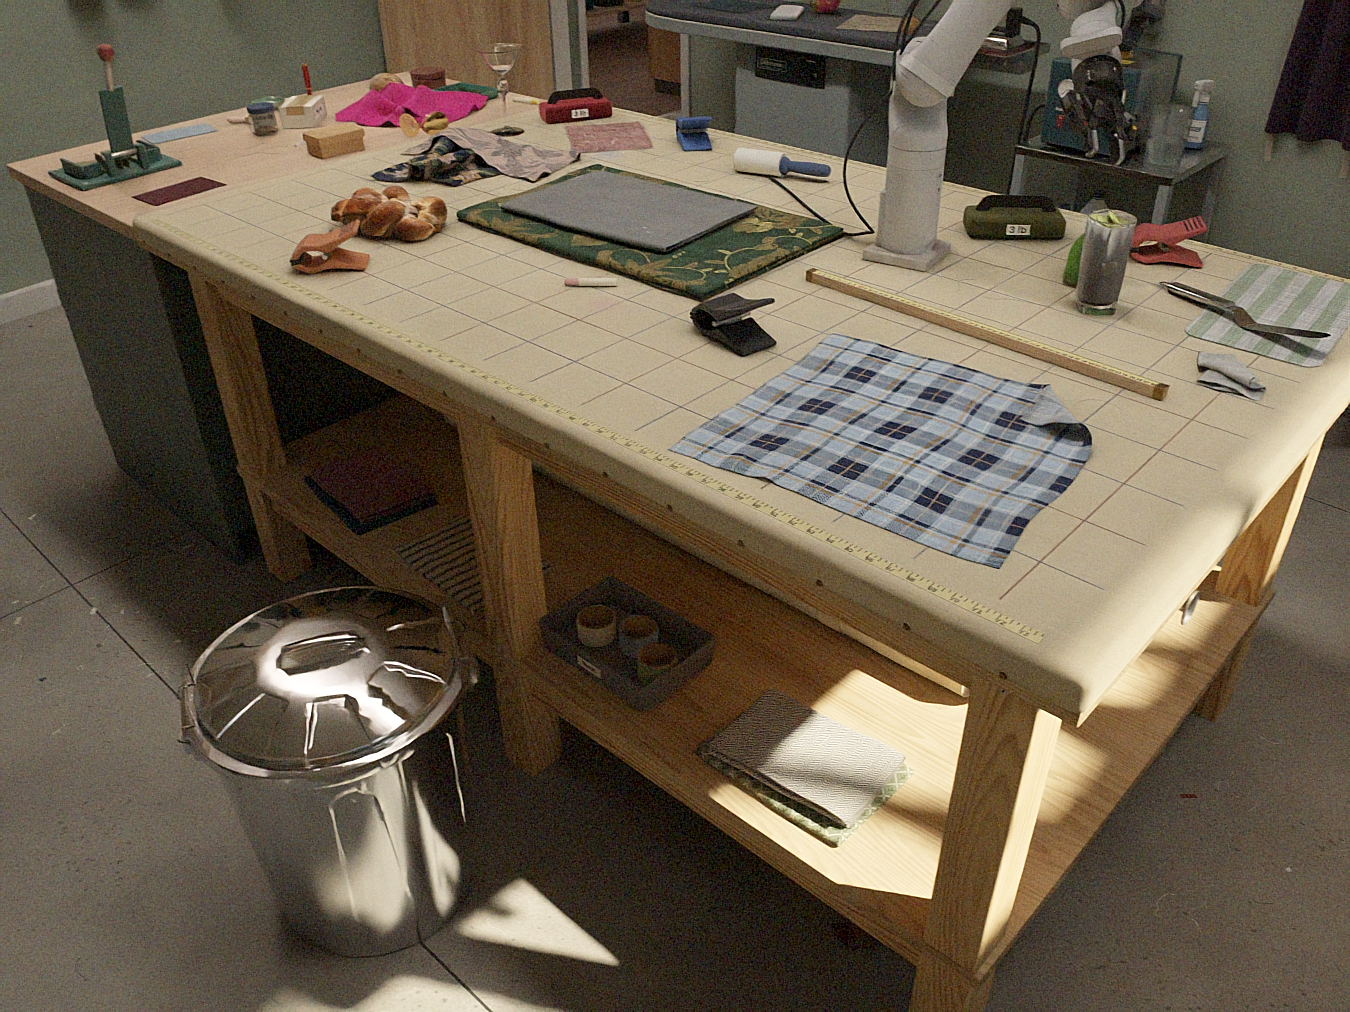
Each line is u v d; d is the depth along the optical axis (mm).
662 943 1762
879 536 1174
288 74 4390
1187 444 1321
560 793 2032
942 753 1698
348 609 1696
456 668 1629
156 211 2161
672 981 1705
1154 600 1075
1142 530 1173
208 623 2466
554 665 1888
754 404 1423
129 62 3926
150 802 2026
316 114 2759
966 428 1362
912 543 1162
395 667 1588
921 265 1791
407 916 1716
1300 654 2299
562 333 1621
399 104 2813
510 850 1924
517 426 1458
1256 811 1951
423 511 2295
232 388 2296
